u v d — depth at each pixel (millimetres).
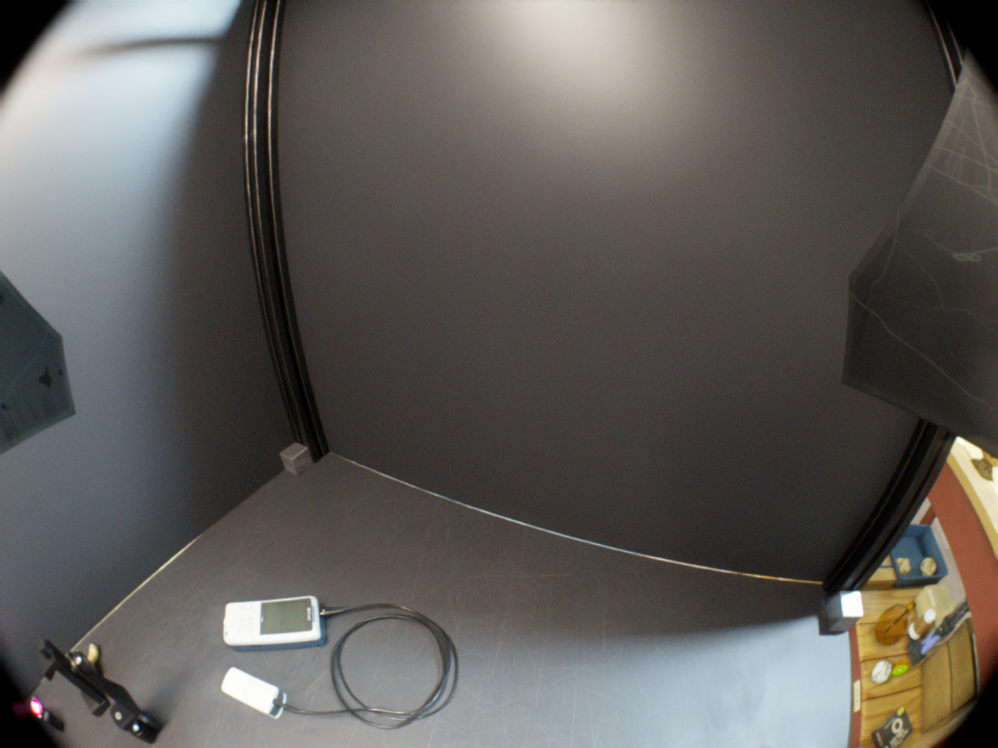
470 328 397
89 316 245
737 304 274
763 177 220
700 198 252
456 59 274
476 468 482
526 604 377
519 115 281
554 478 434
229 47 281
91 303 245
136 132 226
